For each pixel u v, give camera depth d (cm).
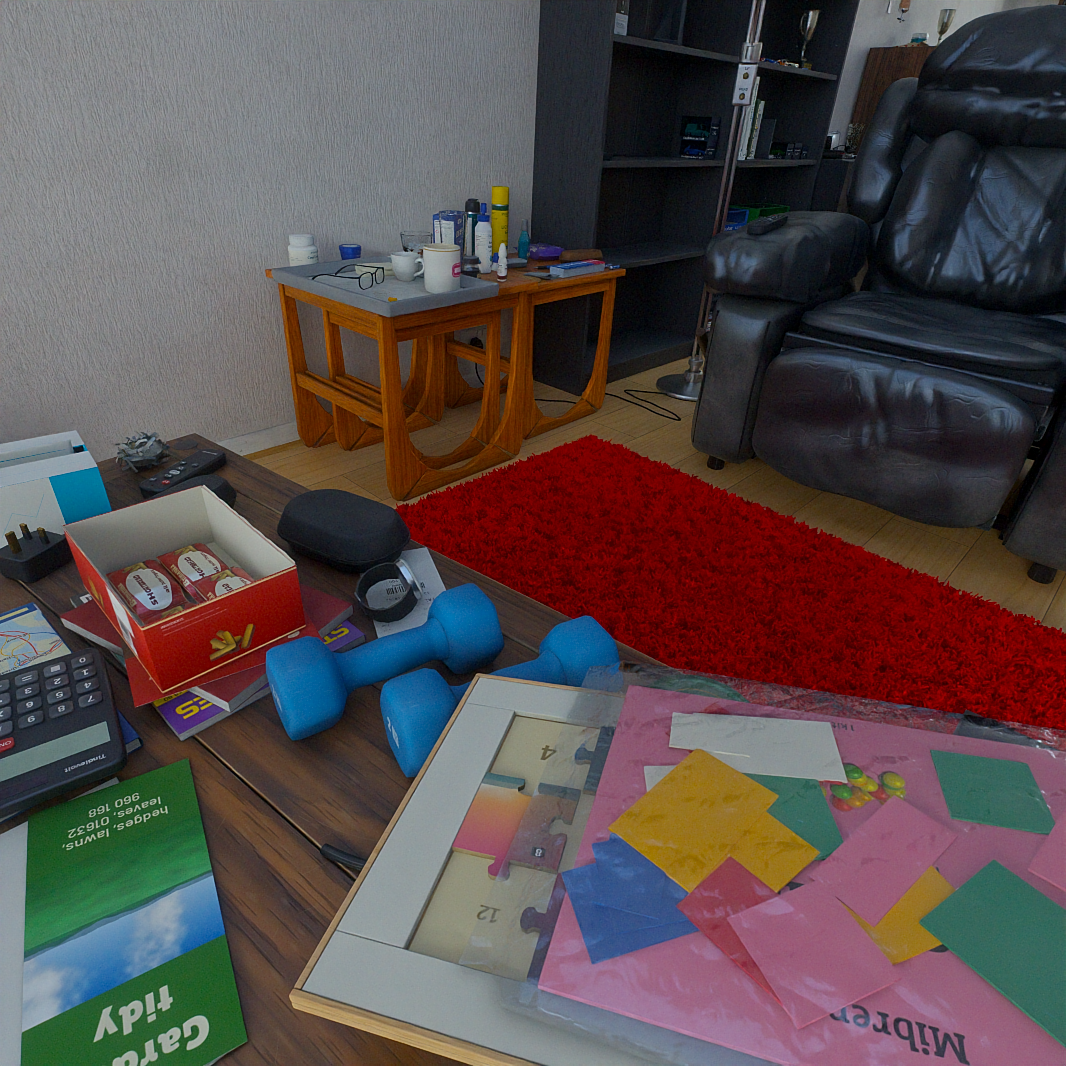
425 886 35.7
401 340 164.2
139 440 88.1
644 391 252.9
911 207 184.5
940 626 135.7
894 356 154.5
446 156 200.1
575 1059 28.1
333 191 179.7
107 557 64.8
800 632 131.8
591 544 156.1
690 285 285.7
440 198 204.3
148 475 88.7
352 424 194.4
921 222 184.1
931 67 184.1
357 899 35.3
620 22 200.1
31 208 136.6
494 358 189.2
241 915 41.3
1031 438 138.2
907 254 186.5
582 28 196.2
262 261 173.5
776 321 169.8
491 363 189.1
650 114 254.0
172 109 147.1
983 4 444.0
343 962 32.4
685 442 215.8
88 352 153.5
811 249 168.2
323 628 61.5
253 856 44.6
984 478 144.6
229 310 172.3
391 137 185.5
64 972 37.9
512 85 207.1
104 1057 34.7
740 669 122.1
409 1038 29.5
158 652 51.6
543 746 44.8
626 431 221.2
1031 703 118.4
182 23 142.6
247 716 54.6
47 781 46.0
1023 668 125.2
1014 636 133.4
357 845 45.5
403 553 75.7
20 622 61.3
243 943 39.9
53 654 58.0
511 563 147.9
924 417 147.3
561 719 46.6
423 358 214.6
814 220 182.4
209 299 167.8
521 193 226.1
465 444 195.4
